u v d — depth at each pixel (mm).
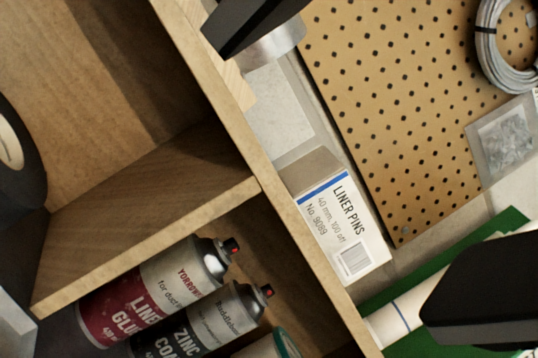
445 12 676
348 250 543
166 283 551
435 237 837
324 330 814
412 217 789
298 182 537
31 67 573
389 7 658
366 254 548
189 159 563
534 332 72
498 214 818
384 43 675
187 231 472
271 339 682
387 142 731
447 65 706
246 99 503
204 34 86
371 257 550
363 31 663
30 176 524
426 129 737
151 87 615
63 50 575
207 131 602
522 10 699
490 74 685
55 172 627
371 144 727
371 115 710
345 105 697
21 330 425
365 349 574
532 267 80
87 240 525
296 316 790
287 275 757
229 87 490
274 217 716
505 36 709
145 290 552
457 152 764
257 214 709
